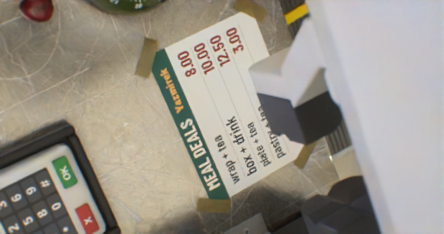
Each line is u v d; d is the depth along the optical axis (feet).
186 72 1.732
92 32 1.617
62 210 1.540
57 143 1.567
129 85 1.674
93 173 1.594
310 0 0.238
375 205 0.266
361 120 0.240
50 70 1.587
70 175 1.531
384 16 0.199
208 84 1.763
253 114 1.832
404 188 0.234
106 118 1.661
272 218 1.905
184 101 1.741
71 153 1.545
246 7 1.778
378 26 0.204
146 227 1.745
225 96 1.789
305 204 0.440
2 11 1.524
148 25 1.674
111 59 1.646
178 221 1.782
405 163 0.226
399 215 0.246
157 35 1.688
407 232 0.247
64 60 1.598
